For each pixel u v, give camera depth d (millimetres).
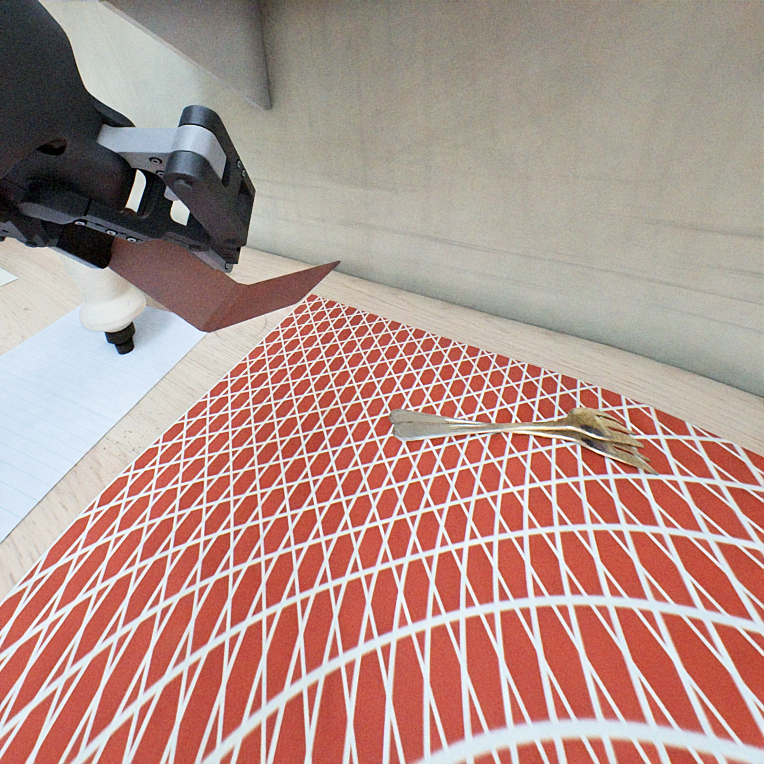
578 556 265
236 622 246
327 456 324
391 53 436
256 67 518
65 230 194
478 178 430
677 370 383
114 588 267
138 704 238
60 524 304
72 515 307
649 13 316
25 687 254
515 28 365
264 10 508
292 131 549
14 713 250
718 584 270
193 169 112
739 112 313
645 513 286
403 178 479
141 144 118
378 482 301
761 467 322
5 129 92
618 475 301
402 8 414
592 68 343
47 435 367
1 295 607
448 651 235
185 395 398
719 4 302
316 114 517
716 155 325
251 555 267
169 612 254
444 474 302
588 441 311
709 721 239
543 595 251
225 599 253
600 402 349
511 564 258
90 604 265
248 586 255
